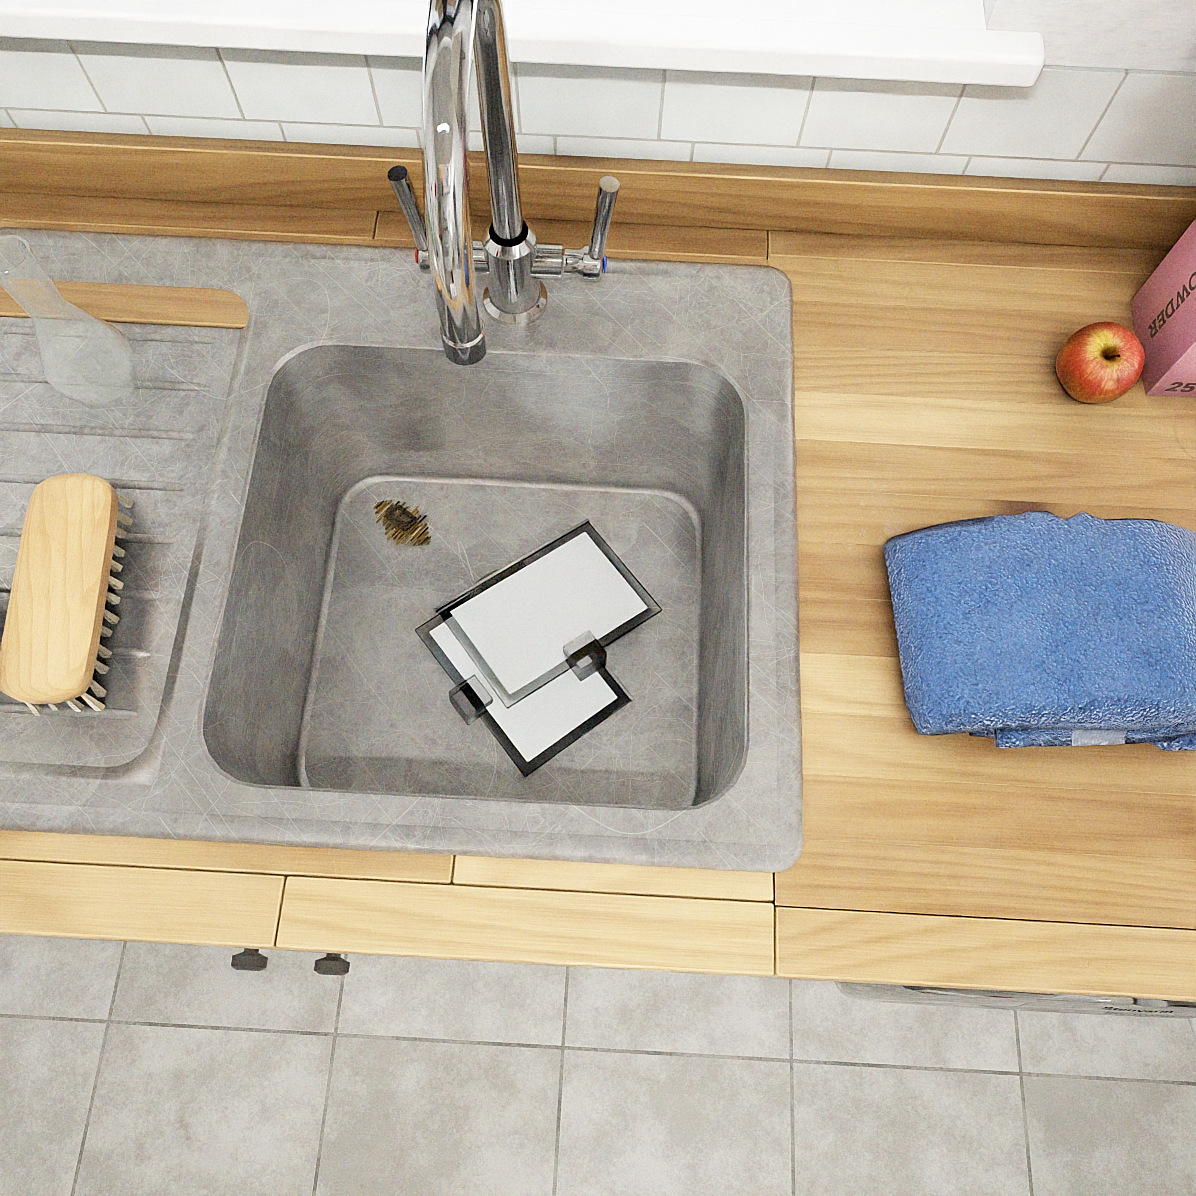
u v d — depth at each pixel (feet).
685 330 2.749
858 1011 4.914
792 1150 4.696
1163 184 2.708
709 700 2.886
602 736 3.017
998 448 2.636
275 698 2.799
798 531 2.544
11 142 2.724
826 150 2.661
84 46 2.482
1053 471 2.614
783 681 2.388
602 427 3.020
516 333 2.739
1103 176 2.693
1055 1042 4.874
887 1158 4.687
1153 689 2.216
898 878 2.240
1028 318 2.786
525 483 3.315
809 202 2.773
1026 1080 4.812
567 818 2.271
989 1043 4.869
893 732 2.359
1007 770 2.330
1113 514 2.571
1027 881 2.241
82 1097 4.742
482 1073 4.797
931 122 2.560
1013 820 2.289
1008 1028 4.894
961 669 2.266
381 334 2.733
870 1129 4.730
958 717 2.244
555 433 3.062
